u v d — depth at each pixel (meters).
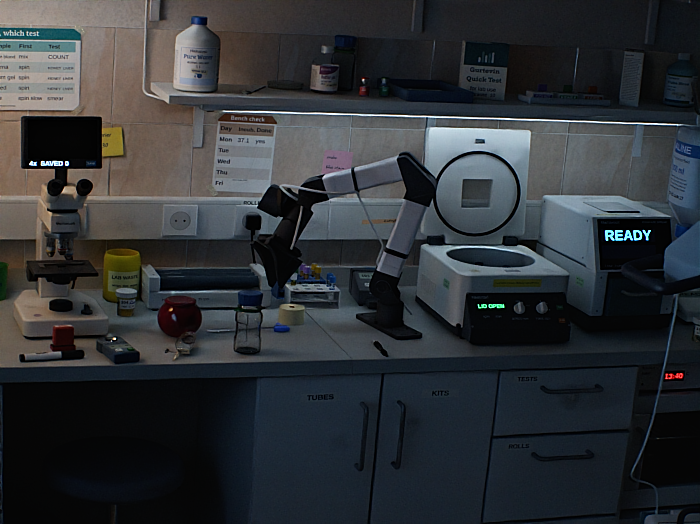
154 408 3.717
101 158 3.185
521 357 3.272
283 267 3.322
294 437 3.187
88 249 3.542
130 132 3.490
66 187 3.159
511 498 3.396
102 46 3.413
